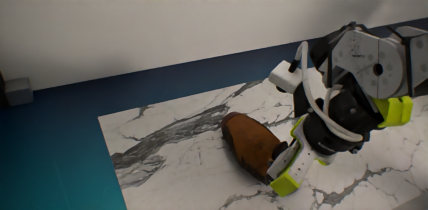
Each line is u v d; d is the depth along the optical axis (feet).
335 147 1.272
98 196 1.589
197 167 1.773
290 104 2.268
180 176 1.717
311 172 1.813
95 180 1.658
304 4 2.762
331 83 1.299
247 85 2.399
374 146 2.016
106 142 1.856
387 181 1.809
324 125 1.269
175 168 1.755
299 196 1.683
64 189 1.603
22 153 1.750
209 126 2.029
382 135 2.100
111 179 1.671
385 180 1.814
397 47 0.929
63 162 1.727
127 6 2.092
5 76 2.017
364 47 1.034
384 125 1.099
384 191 1.754
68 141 1.843
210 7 2.370
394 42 0.944
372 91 1.025
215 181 1.711
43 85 2.162
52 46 2.034
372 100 1.116
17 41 1.925
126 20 2.145
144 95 2.215
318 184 1.753
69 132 1.896
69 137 1.866
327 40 1.263
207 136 1.961
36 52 2.012
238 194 1.661
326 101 1.220
